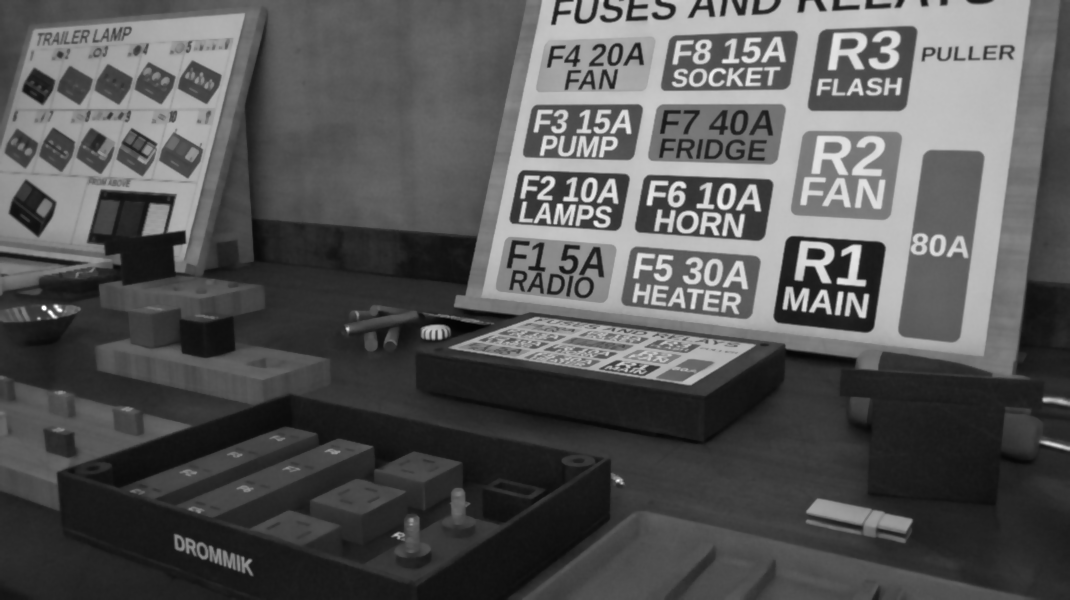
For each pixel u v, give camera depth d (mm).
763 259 769
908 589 364
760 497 474
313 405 533
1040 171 690
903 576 364
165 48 1200
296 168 1160
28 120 1314
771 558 388
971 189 704
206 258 1102
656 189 829
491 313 881
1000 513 453
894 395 465
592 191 859
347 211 1129
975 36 726
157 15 1228
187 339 673
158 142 1168
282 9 1130
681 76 840
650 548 413
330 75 1108
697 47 839
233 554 373
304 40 1120
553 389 586
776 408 612
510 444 468
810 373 690
